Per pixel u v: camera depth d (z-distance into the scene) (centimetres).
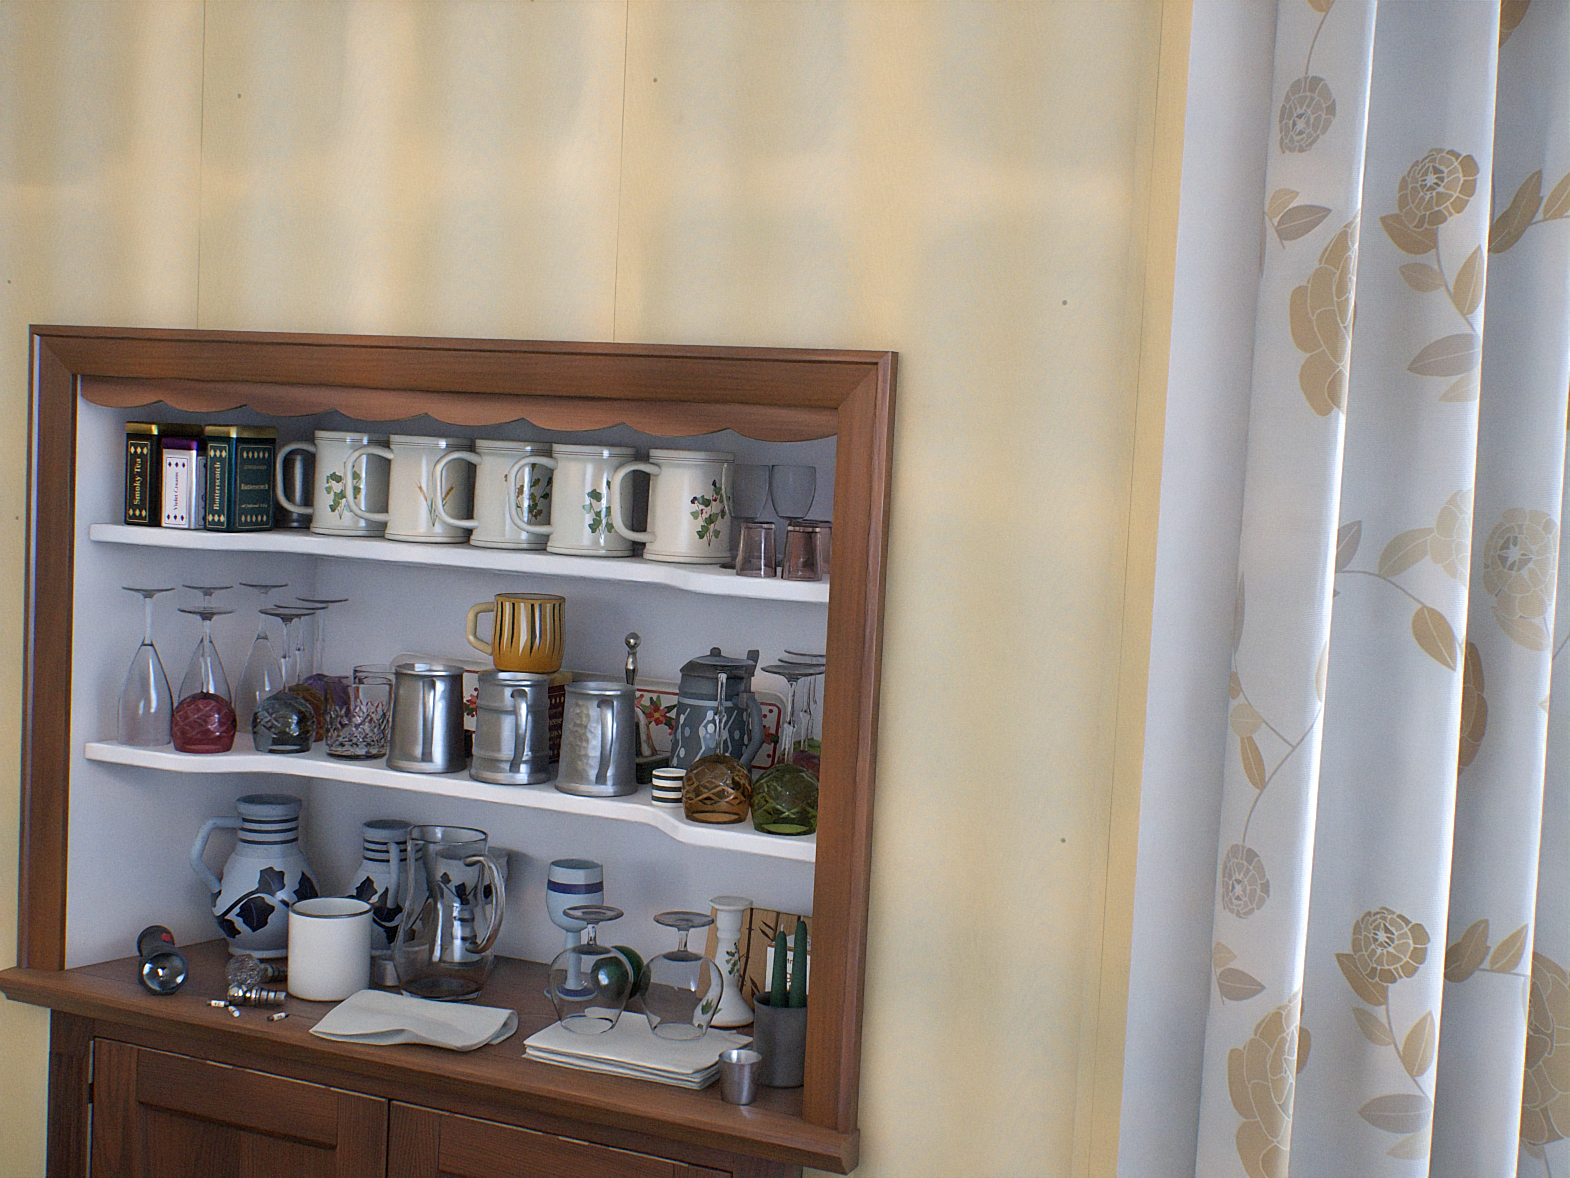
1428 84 167.1
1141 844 175.8
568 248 202.3
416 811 254.5
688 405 198.0
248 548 228.2
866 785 189.8
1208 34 170.6
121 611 236.7
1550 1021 177.8
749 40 192.9
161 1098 227.3
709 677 216.7
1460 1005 174.8
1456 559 165.2
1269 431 166.4
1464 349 164.3
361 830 258.2
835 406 190.3
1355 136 159.4
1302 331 163.4
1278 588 165.0
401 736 225.0
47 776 232.7
